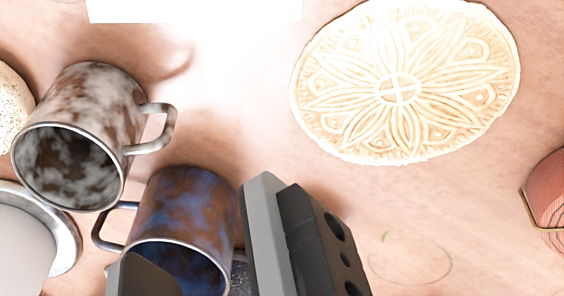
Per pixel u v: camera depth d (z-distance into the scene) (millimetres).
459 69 307
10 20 395
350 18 310
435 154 346
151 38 365
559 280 378
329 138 364
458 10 289
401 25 303
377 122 345
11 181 509
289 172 397
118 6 306
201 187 402
